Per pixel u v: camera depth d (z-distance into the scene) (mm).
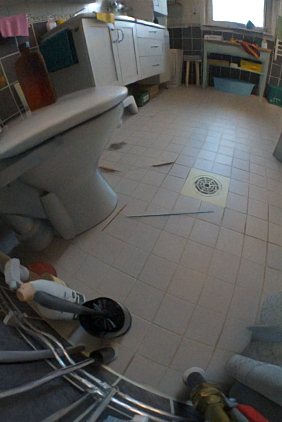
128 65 1005
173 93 1827
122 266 520
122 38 766
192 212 634
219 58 1557
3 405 52
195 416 171
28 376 128
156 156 894
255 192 668
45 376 120
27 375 128
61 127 287
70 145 339
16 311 255
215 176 755
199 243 547
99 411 101
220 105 1457
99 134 384
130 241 577
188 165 823
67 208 541
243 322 362
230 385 248
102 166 863
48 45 603
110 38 730
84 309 239
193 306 418
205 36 1335
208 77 1989
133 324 401
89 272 513
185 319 397
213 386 179
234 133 1030
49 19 535
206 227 584
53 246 586
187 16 1348
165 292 455
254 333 333
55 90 963
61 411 77
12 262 272
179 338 365
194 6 1155
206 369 295
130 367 320
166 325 392
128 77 1057
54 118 284
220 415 91
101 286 480
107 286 479
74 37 593
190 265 500
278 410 74
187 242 554
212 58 1599
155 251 544
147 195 712
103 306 365
